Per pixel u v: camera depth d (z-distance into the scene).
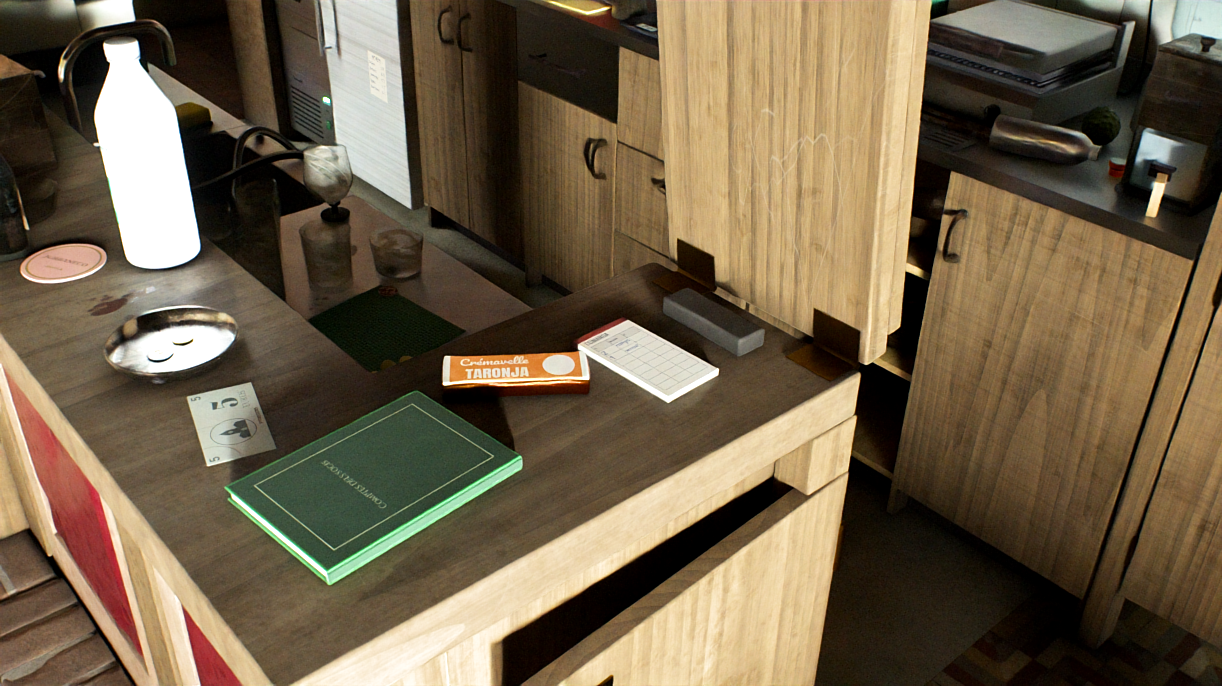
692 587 1.102
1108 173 2.097
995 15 2.358
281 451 1.057
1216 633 2.099
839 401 1.182
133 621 1.870
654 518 1.044
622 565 1.132
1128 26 2.296
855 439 2.718
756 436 1.103
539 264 3.403
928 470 2.494
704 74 1.182
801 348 1.223
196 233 1.368
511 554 0.946
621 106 2.872
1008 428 2.292
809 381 1.173
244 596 0.899
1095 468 2.168
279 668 0.838
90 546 1.901
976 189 2.162
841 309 1.180
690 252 1.334
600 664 1.031
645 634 1.070
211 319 1.239
